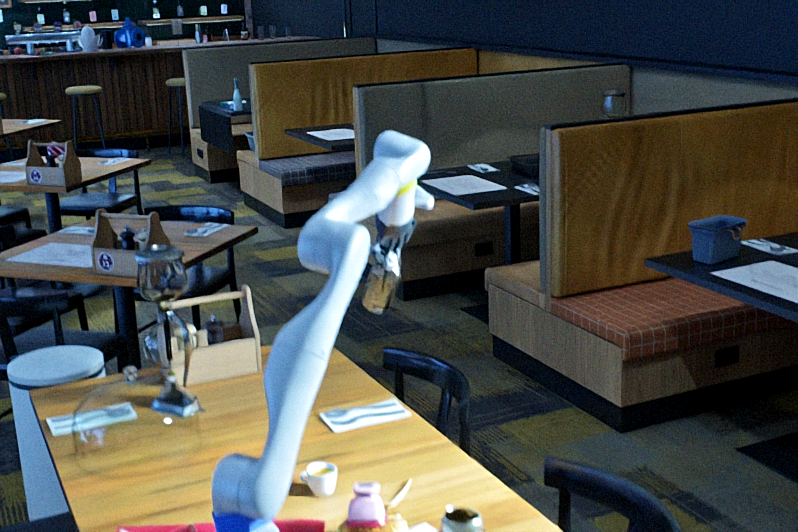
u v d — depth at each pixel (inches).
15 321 174.59
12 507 150.82
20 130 313.99
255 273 262.71
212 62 383.02
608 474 91.12
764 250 157.72
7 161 434.27
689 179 182.37
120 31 440.63
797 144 191.13
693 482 150.67
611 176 175.38
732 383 174.68
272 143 316.22
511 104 255.88
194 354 113.91
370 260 249.36
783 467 153.38
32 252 172.55
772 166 189.65
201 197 353.76
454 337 212.59
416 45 378.19
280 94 313.64
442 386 118.21
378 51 407.96
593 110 266.18
